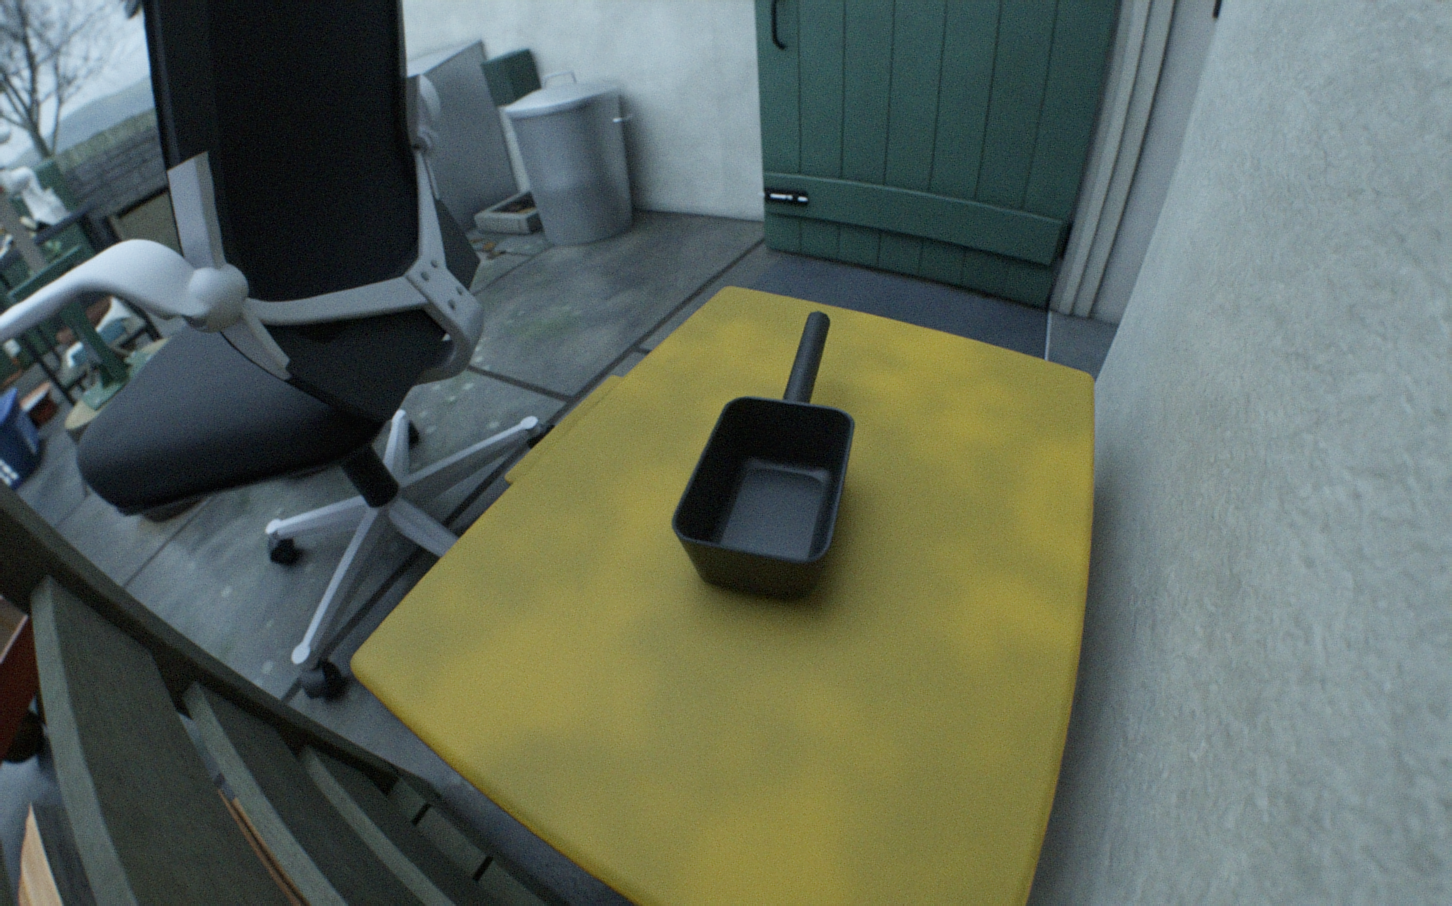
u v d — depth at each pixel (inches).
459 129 71.21
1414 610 3.16
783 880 7.41
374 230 20.68
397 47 19.52
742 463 13.74
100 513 39.05
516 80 64.96
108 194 88.80
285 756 12.34
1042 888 9.28
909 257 54.84
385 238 21.35
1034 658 9.71
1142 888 6.00
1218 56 10.61
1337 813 3.22
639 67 61.34
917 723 9.10
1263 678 5.50
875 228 54.42
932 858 7.42
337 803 13.63
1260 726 5.16
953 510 12.52
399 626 11.04
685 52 57.42
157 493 16.95
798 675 9.97
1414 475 3.55
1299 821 3.71
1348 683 3.83
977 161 44.25
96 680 6.30
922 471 13.47
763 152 54.02
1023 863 7.13
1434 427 3.32
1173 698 7.84
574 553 12.32
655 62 59.96
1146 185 38.64
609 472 14.13
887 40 40.06
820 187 53.21
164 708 8.12
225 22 8.85
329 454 18.34
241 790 9.03
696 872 7.57
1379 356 4.40
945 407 15.18
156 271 9.65
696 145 66.65
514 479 14.88
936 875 7.22
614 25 57.99
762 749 9.01
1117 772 8.74
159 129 8.37
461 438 41.91
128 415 16.27
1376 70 3.96
